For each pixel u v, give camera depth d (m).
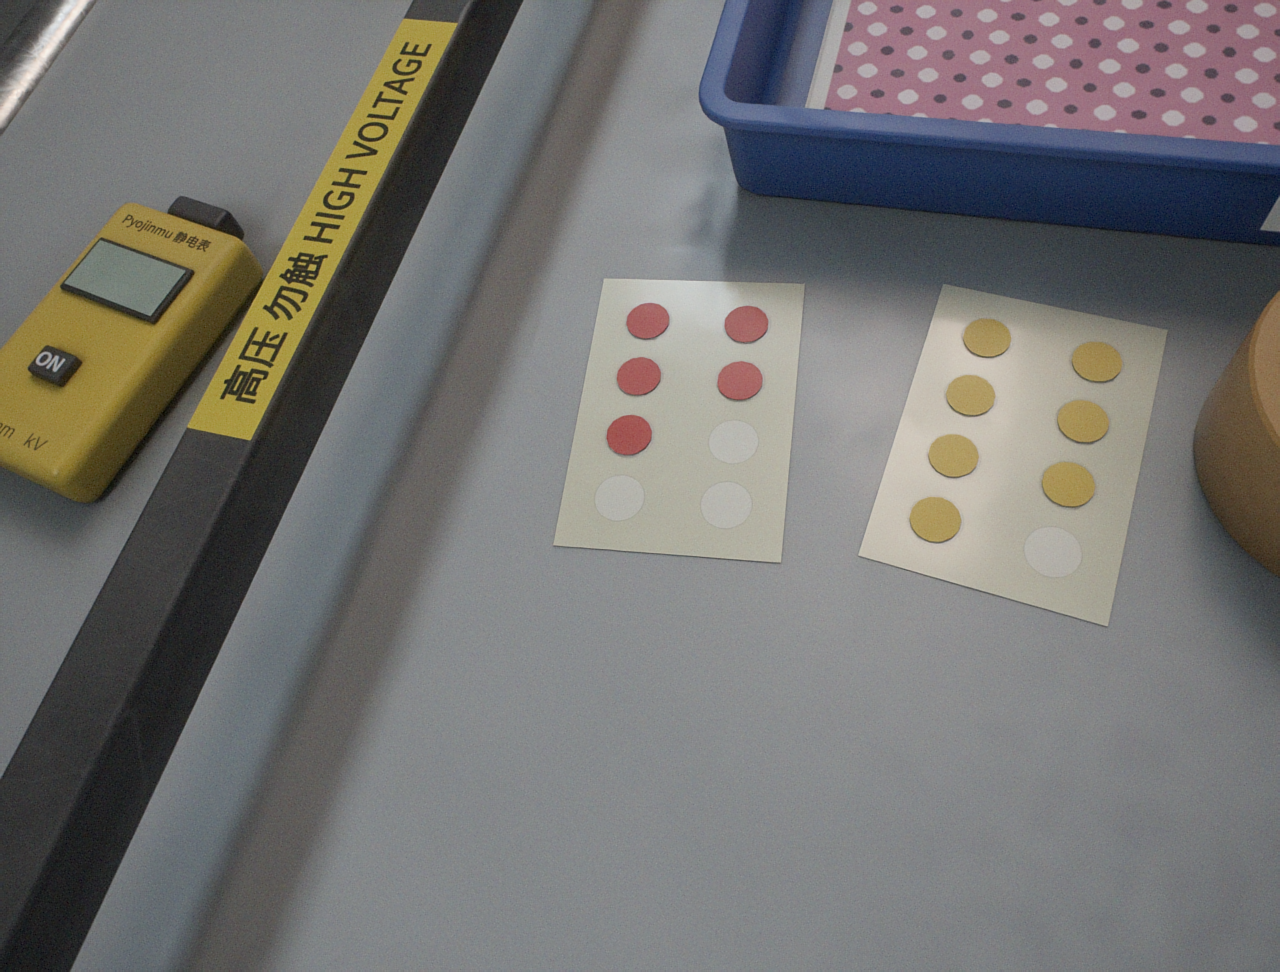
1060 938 0.273
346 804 0.315
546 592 0.338
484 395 0.377
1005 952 0.273
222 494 0.271
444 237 0.414
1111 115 0.387
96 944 0.307
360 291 0.312
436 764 0.317
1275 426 0.278
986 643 0.311
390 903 0.300
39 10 0.521
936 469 0.337
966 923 0.278
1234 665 0.298
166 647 0.257
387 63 0.338
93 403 0.369
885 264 0.378
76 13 0.523
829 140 0.360
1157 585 0.312
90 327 0.386
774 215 0.396
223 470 0.274
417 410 0.378
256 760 0.326
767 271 0.384
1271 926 0.267
